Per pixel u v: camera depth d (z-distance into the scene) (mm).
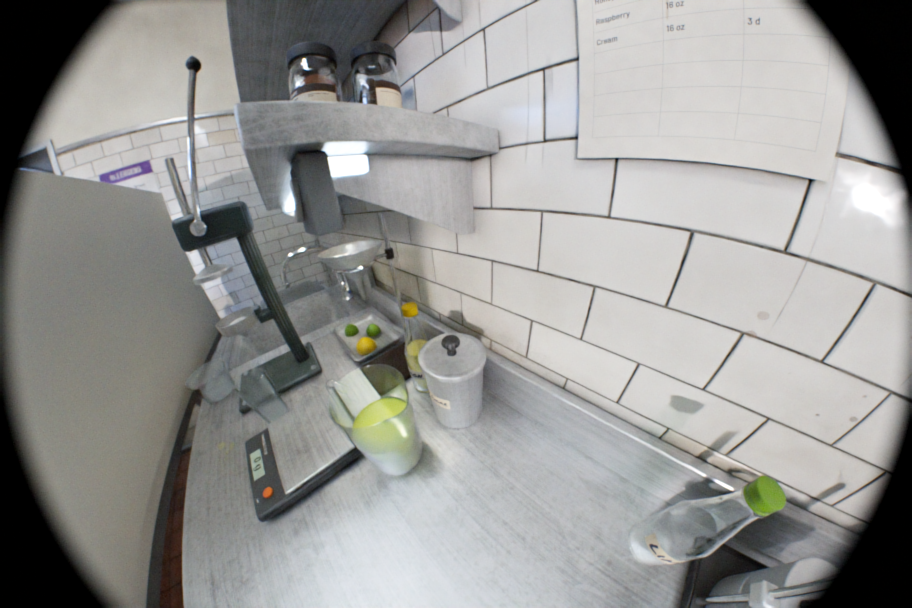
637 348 211
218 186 838
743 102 69
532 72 169
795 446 93
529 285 294
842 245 52
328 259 309
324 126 114
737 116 77
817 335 77
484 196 286
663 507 201
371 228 604
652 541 143
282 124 97
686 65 83
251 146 91
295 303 917
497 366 382
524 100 189
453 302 446
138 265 375
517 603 149
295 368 505
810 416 83
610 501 230
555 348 302
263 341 834
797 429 93
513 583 168
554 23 127
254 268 386
